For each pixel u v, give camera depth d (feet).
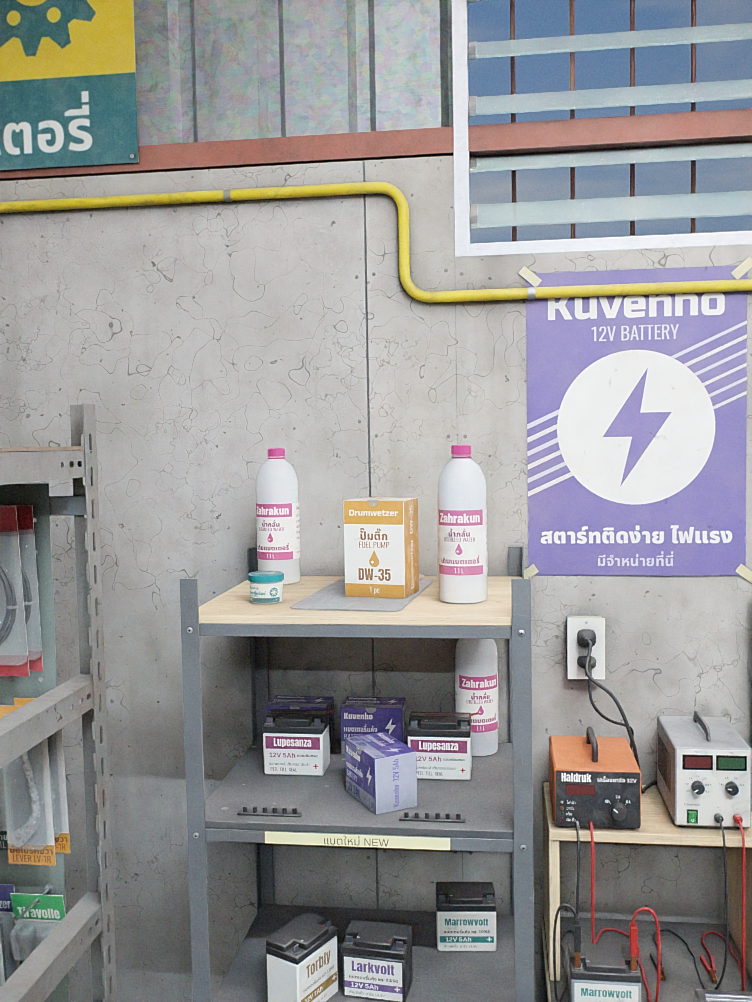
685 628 6.033
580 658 5.941
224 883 6.548
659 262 5.908
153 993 6.671
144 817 6.593
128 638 6.522
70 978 6.746
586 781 5.370
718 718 5.864
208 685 6.469
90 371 6.432
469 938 5.791
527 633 4.688
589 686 5.686
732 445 5.915
